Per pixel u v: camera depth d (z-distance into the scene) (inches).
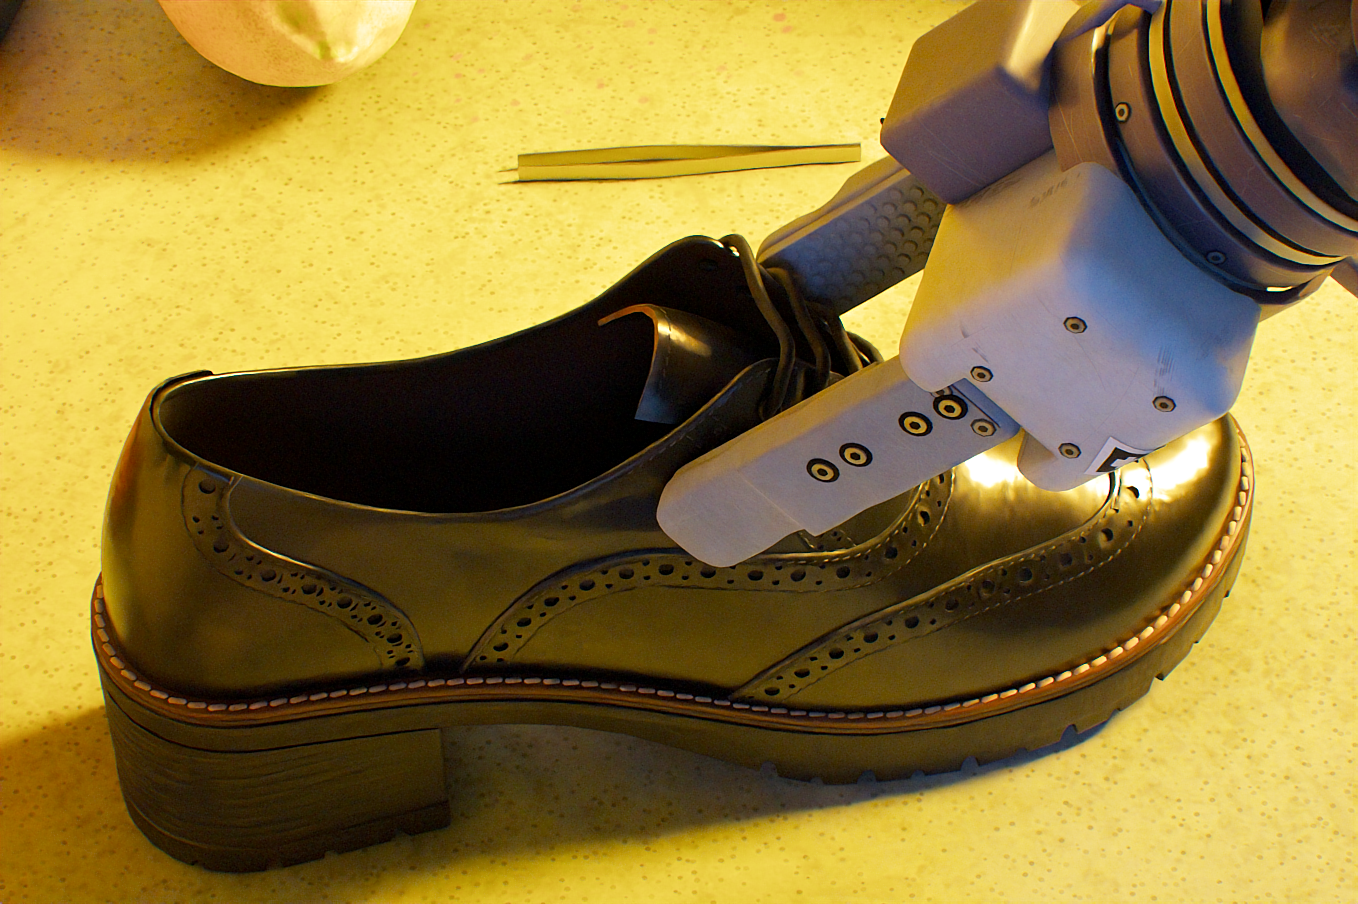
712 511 30.85
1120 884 33.01
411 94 40.43
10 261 38.74
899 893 32.99
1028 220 27.80
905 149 28.68
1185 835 33.37
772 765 34.00
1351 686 34.51
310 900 33.06
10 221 39.16
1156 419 27.74
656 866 33.24
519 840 33.47
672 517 31.06
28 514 36.30
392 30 39.44
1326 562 35.56
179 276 38.55
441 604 31.72
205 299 38.31
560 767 34.03
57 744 34.32
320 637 31.52
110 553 31.47
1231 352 27.63
